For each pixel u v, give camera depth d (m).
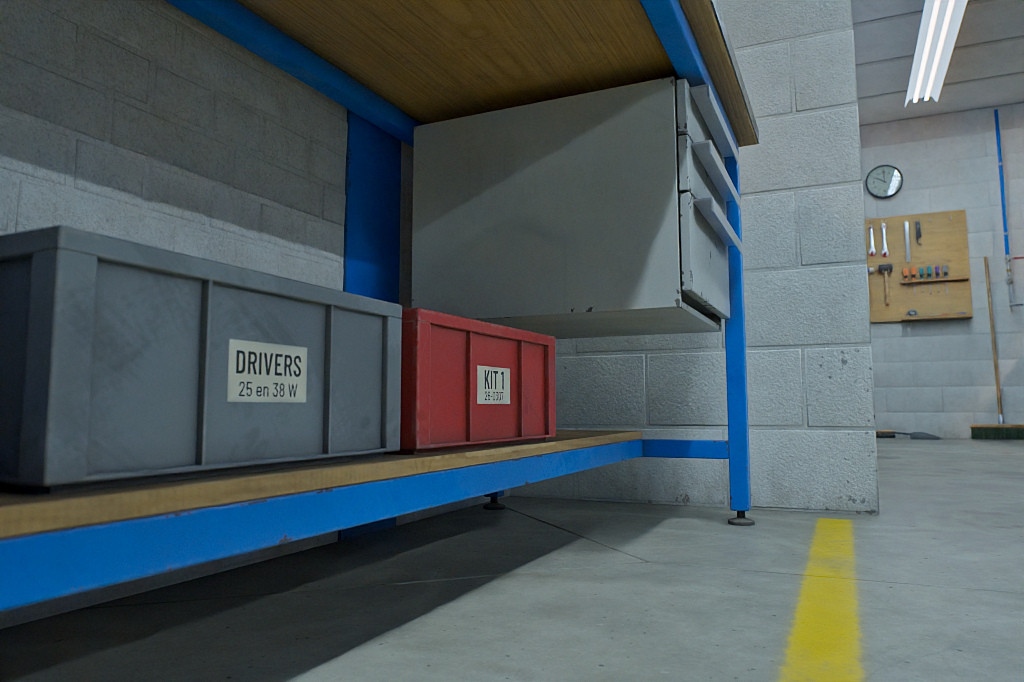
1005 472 2.697
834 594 0.967
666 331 1.575
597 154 1.273
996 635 0.786
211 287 0.560
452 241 1.384
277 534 0.585
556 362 2.043
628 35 1.172
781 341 1.792
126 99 0.996
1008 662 0.702
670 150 1.217
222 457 0.572
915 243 5.719
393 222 1.576
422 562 1.181
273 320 0.632
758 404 1.802
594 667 0.701
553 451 1.144
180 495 0.502
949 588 0.992
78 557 0.432
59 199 0.900
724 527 1.513
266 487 0.577
